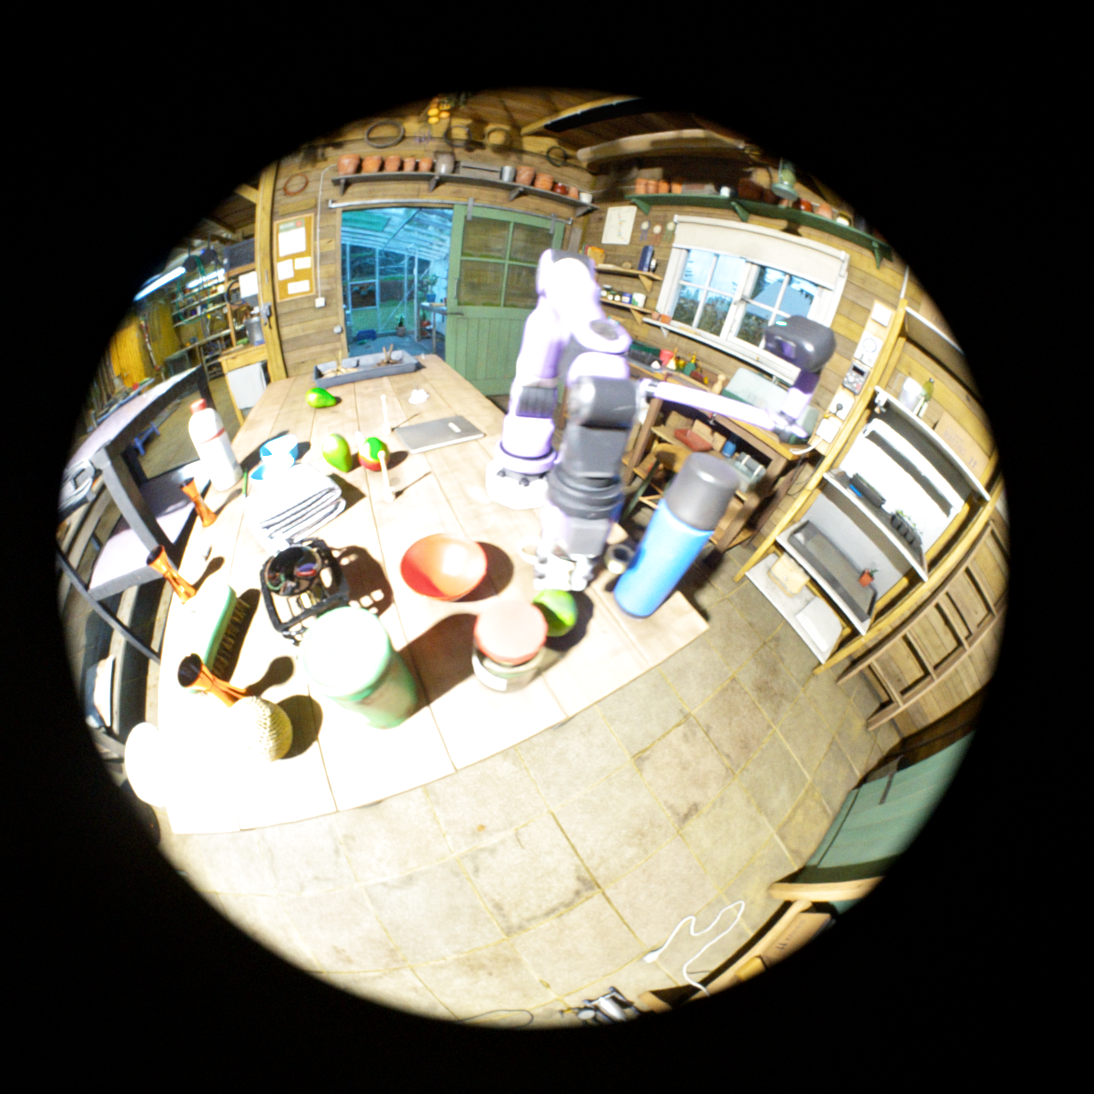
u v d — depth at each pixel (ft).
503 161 4.234
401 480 2.080
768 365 4.672
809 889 1.332
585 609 1.558
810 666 4.384
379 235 9.666
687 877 2.215
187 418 8.360
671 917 1.852
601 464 0.762
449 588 1.477
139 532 1.333
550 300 0.838
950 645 2.300
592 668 1.342
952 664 1.984
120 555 1.532
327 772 0.880
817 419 4.227
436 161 3.540
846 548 4.352
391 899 1.823
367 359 4.057
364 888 1.835
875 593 3.797
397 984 0.968
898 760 2.236
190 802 0.543
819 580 3.993
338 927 1.374
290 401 3.008
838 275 2.413
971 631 1.737
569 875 2.287
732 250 3.824
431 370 4.000
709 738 3.486
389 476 2.098
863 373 2.350
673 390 1.316
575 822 2.719
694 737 3.494
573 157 4.422
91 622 2.223
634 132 2.635
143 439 6.142
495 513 1.963
